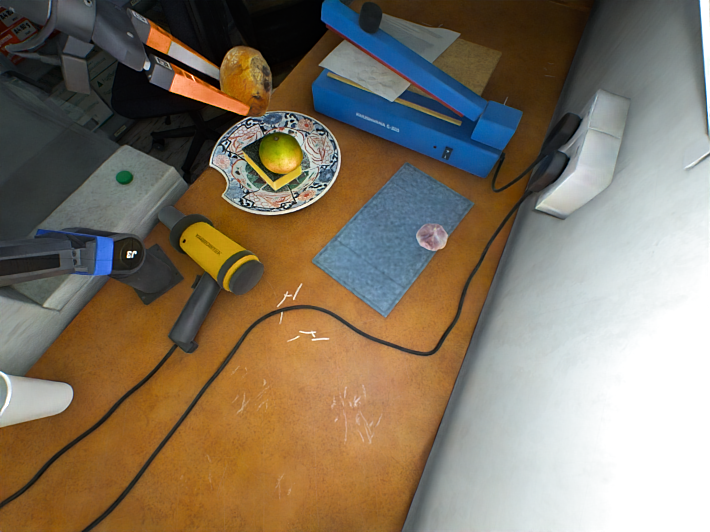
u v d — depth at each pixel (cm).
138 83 131.6
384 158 66.2
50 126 65.6
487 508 28.7
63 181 60.3
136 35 35.0
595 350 24.8
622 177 33.1
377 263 56.4
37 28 136.2
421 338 51.8
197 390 48.2
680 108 29.0
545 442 25.4
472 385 46.0
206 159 177.9
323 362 50.1
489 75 65.1
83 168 61.5
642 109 35.8
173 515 42.1
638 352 20.8
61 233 40.0
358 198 62.2
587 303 28.7
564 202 39.9
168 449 45.1
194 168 175.3
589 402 22.9
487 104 55.6
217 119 172.4
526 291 43.2
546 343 32.2
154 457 44.3
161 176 58.7
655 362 19.3
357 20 52.2
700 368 16.6
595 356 24.5
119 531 41.4
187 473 44.0
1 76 61.9
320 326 52.3
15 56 130.8
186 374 49.0
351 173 64.6
